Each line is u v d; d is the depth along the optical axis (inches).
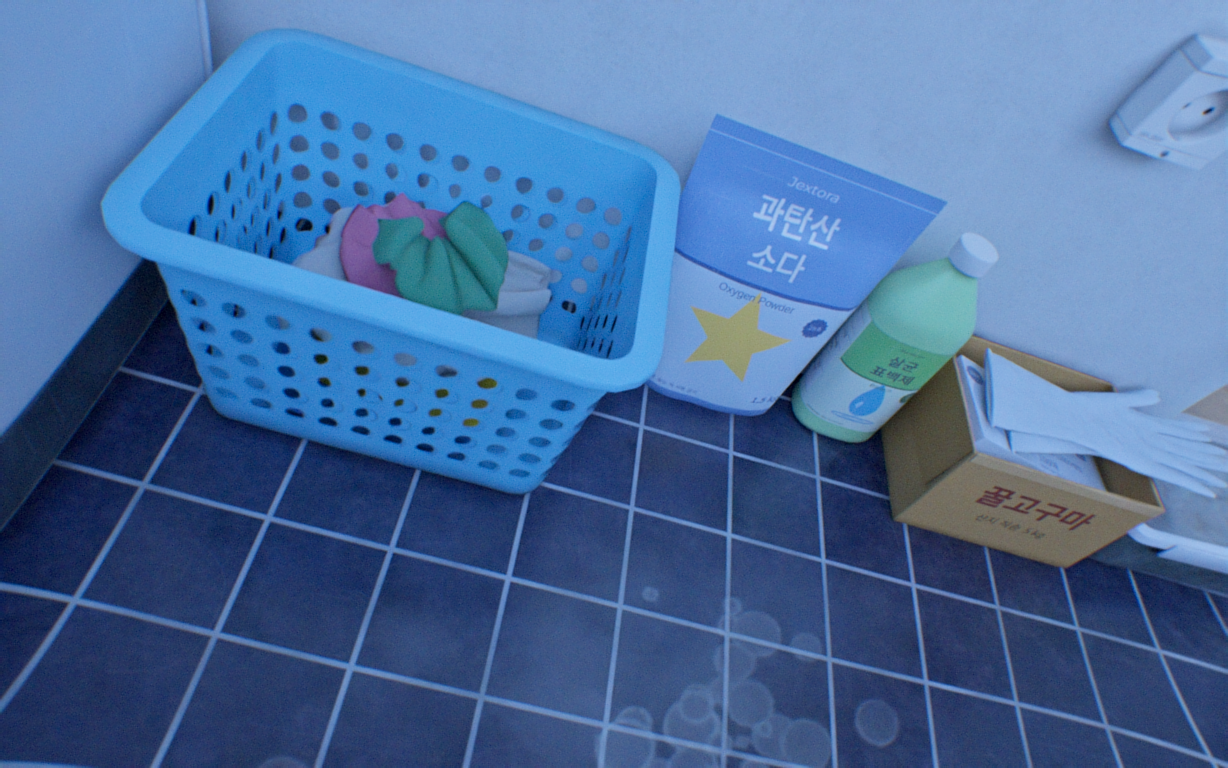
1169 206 27.16
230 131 23.02
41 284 19.05
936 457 30.35
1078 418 30.86
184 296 22.71
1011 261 29.83
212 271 18.52
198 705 20.81
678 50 25.20
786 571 29.15
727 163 25.68
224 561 23.33
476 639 24.18
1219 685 32.10
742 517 30.05
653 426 31.49
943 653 29.00
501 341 19.78
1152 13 22.67
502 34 25.52
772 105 26.24
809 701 26.23
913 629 29.26
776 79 25.53
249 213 25.87
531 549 26.57
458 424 24.07
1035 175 26.91
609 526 28.03
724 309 28.88
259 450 25.82
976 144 26.34
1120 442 30.56
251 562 23.55
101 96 19.23
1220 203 26.91
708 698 25.25
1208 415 44.31
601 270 29.82
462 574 25.31
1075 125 25.34
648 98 26.61
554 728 23.26
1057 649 30.71
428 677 23.07
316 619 23.12
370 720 21.90
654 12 24.36
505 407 22.88
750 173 25.83
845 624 28.51
